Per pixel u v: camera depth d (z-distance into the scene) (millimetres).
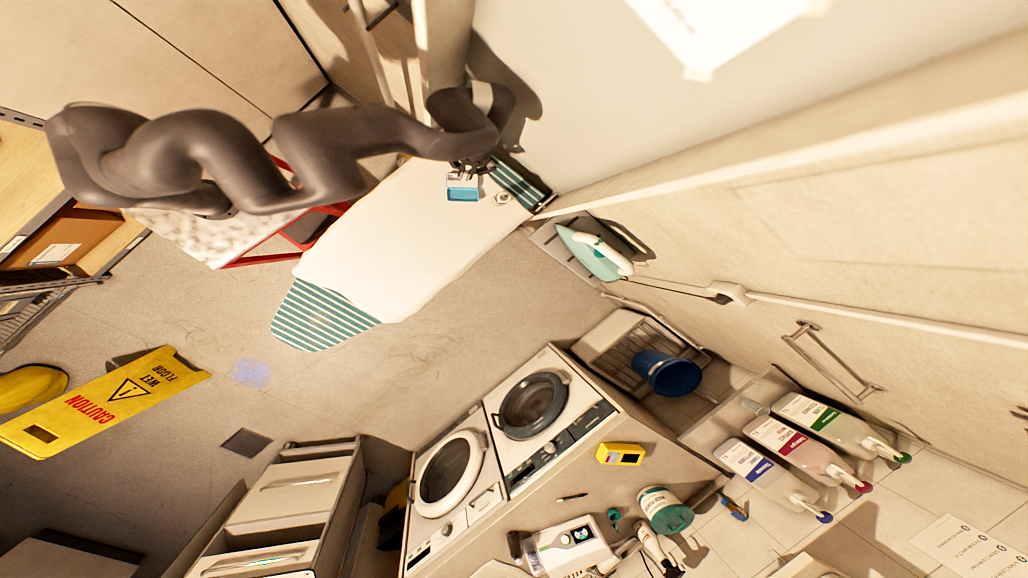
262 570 1160
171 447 1819
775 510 1146
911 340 579
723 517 1228
